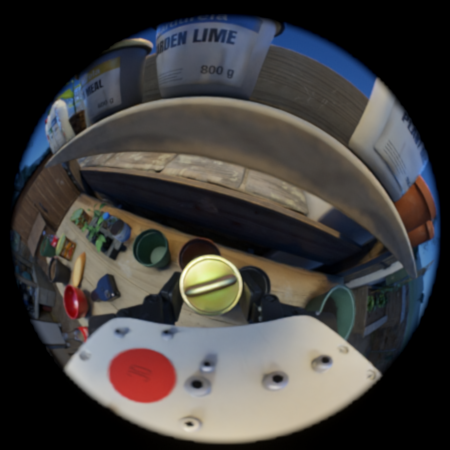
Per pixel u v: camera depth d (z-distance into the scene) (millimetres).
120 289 265
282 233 343
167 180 288
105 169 303
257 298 75
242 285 94
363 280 742
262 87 83
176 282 85
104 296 217
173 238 379
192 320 268
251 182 419
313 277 365
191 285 89
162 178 288
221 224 396
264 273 275
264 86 81
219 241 817
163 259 267
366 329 405
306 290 339
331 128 92
